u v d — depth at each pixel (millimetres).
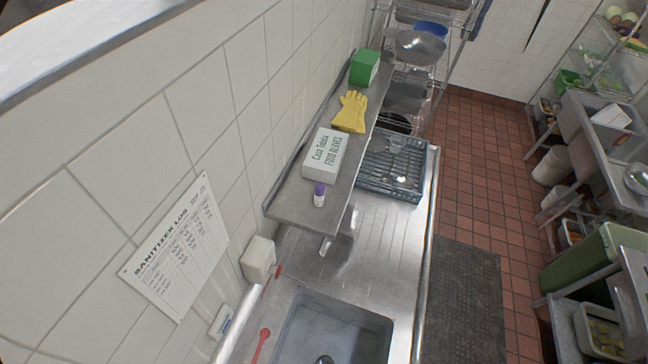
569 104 2780
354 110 1302
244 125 638
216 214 626
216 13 438
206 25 425
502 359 2006
